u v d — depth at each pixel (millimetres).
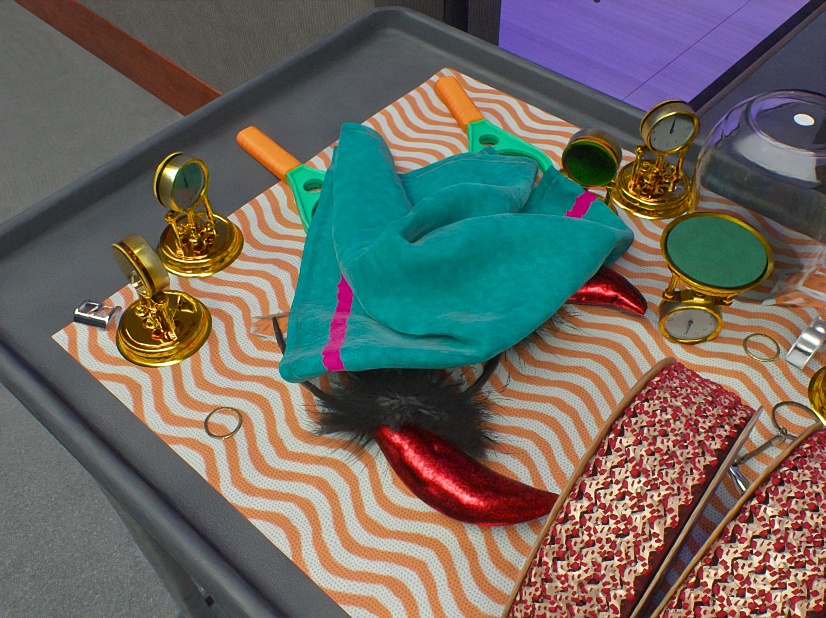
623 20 2130
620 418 285
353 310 492
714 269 413
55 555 1194
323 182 552
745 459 417
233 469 425
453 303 460
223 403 453
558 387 455
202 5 1557
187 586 861
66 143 1843
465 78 656
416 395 426
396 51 686
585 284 480
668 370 306
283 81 643
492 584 382
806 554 247
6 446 1319
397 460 410
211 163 593
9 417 1356
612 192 510
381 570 388
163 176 477
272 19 1413
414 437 413
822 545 254
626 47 2045
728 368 461
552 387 455
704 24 2109
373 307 464
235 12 1486
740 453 425
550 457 426
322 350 426
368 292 463
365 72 667
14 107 1939
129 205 565
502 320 432
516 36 2090
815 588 244
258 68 1544
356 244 485
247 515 408
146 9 1736
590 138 486
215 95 1725
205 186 504
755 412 291
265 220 551
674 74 1963
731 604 247
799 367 457
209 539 400
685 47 2040
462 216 488
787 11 2143
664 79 1950
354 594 380
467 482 393
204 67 1700
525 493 390
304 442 435
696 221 436
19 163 1799
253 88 622
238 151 602
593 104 606
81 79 2011
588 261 458
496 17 1447
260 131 594
